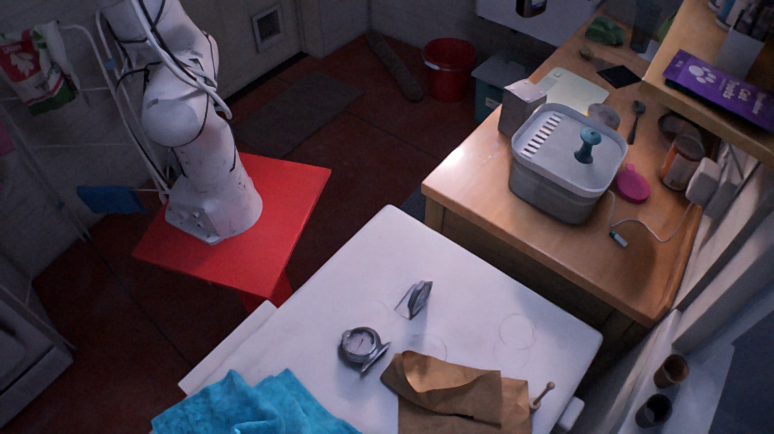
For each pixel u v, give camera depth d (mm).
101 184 1931
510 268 906
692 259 694
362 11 2813
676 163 835
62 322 1660
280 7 2484
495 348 725
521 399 650
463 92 2431
